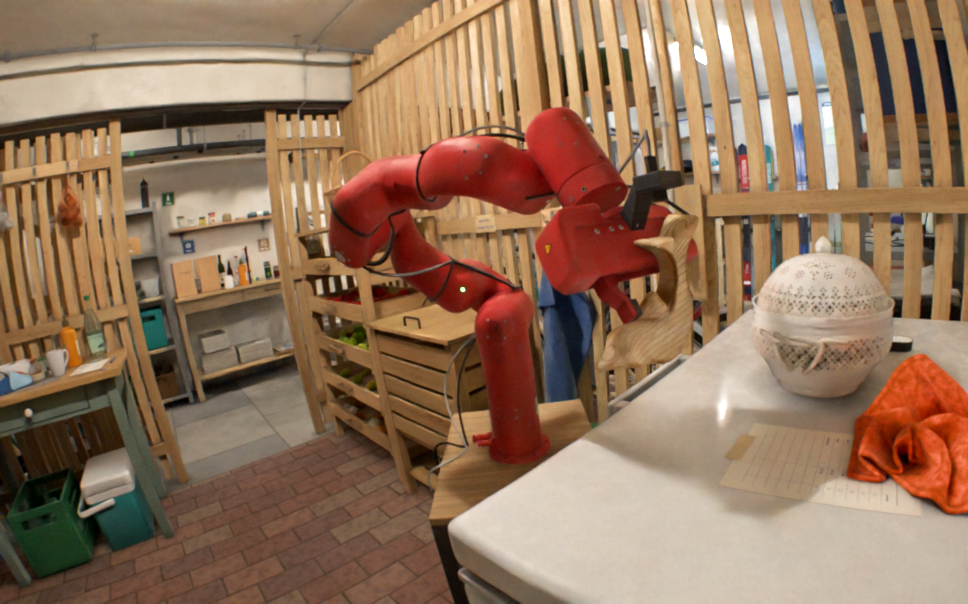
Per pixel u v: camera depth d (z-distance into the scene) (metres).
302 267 2.266
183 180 3.189
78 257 1.445
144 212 2.793
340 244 0.697
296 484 1.905
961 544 0.232
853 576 0.249
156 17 1.247
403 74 2.060
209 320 3.460
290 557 1.373
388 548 1.468
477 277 0.838
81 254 1.457
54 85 1.144
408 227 0.809
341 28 1.947
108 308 1.563
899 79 0.791
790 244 1.080
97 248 1.522
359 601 1.184
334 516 1.662
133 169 2.791
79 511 1.108
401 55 1.999
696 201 1.194
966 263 0.770
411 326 1.583
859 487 0.350
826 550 0.286
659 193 0.422
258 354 3.519
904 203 0.837
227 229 3.561
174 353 3.197
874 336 0.483
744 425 0.524
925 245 1.337
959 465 0.297
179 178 3.156
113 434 1.627
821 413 0.511
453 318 1.650
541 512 0.411
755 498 0.379
